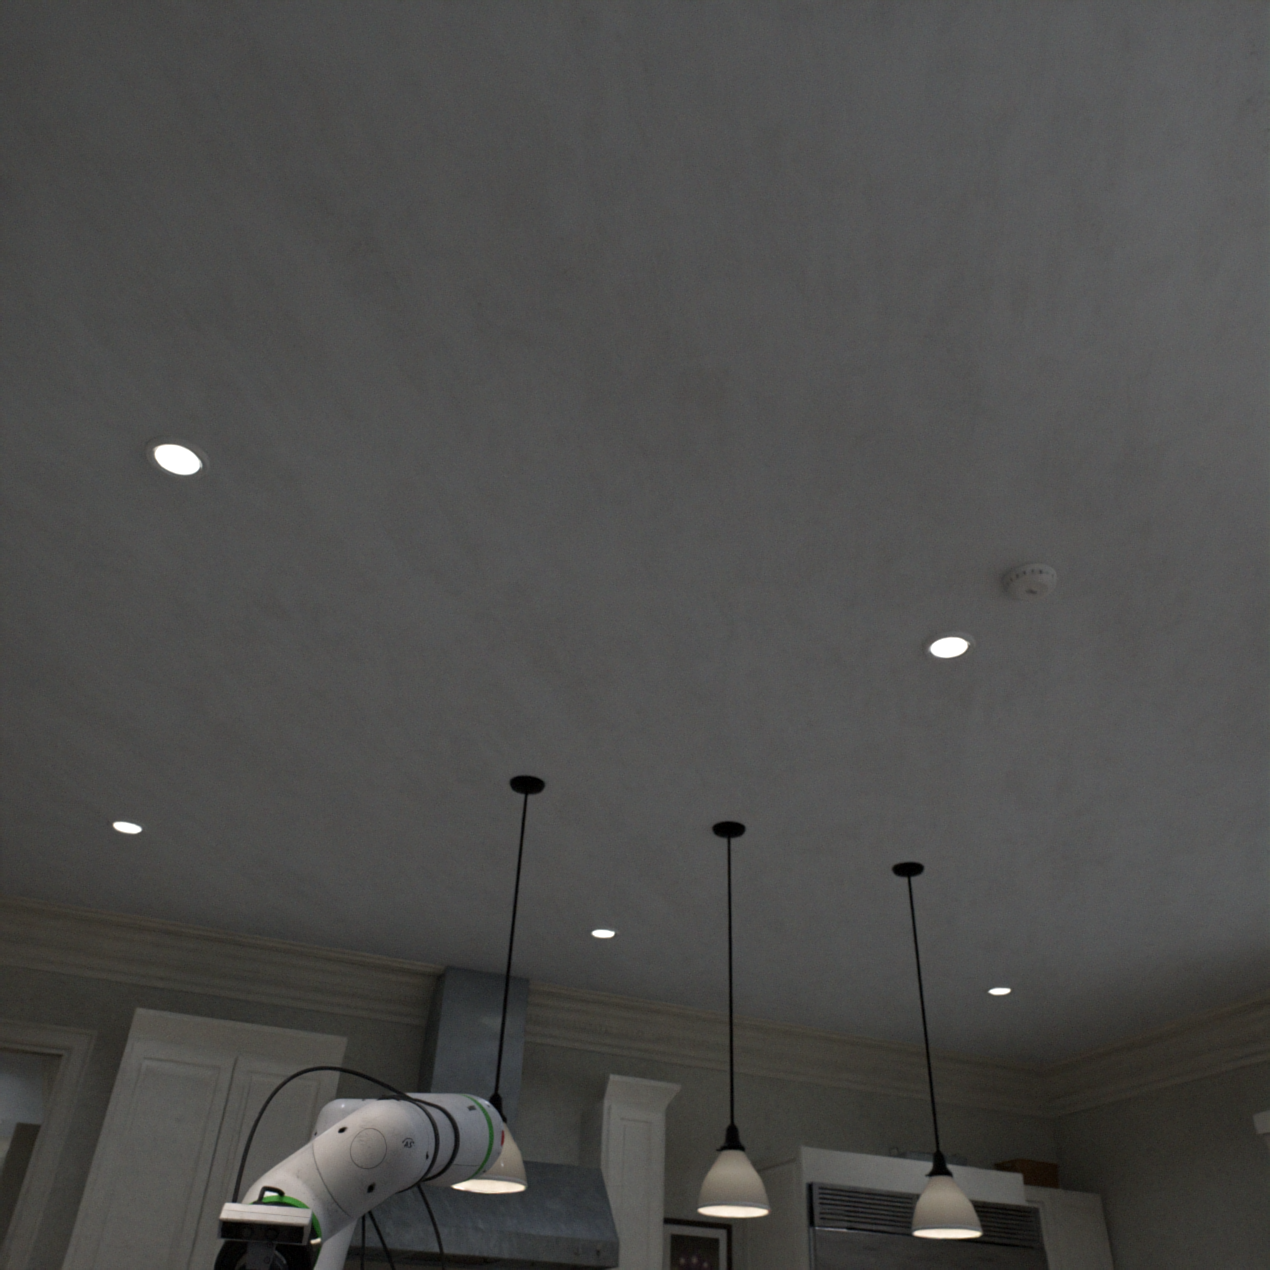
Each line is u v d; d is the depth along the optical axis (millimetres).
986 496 2707
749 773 3910
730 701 3521
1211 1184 5936
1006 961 5400
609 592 3073
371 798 4167
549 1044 6018
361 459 2671
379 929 5316
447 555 2962
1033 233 2108
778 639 3232
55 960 5271
